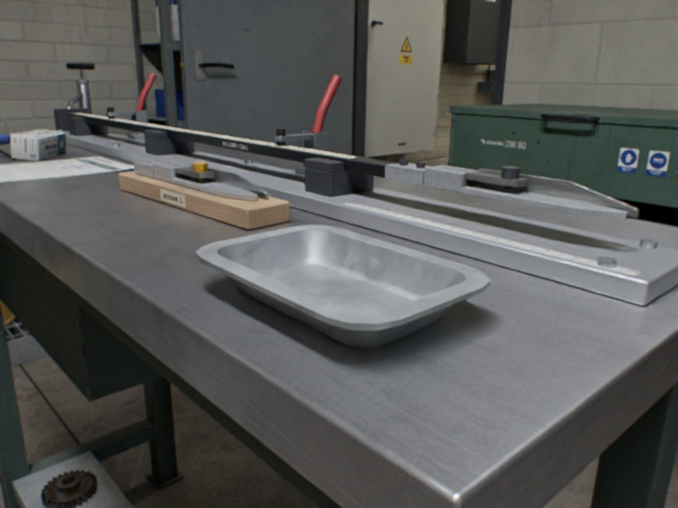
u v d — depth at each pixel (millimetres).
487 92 4425
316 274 371
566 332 301
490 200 630
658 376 299
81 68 2150
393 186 702
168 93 2394
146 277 372
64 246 448
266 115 2604
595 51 1954
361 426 217
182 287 356
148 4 2549
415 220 466
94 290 412
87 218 522
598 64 1955
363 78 2932
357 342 273
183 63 2351
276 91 2602
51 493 1139
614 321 316
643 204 1845
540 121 1583
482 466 195
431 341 288
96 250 428
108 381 771
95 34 2429
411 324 285
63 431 1668
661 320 318
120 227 493
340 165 551
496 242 408
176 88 2725
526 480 212
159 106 2615
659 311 331
